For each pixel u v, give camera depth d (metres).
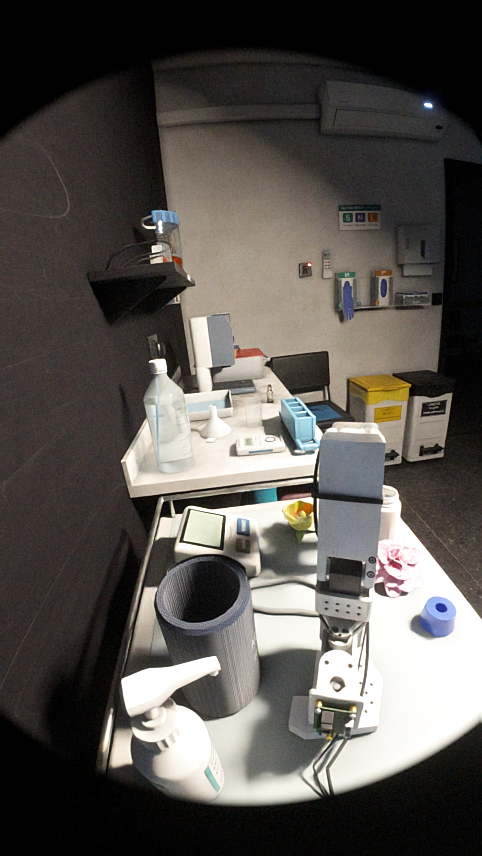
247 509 0.617
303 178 1.972
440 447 2.289
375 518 0.268
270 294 2.220
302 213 2.050
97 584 0.488
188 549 0.441
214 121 1.792
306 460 0.729
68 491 0.443
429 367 2.501
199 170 1.910
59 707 0.320
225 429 0.906
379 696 0.280
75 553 0.437
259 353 1.476
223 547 0.458
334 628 0.298
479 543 1.573
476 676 0.288
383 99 1.640
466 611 0.366
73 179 0.536
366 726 0.256
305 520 0.499
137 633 0.391
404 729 0.257
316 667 0.311
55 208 0.466
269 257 2.134
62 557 0.401
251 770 0.242
